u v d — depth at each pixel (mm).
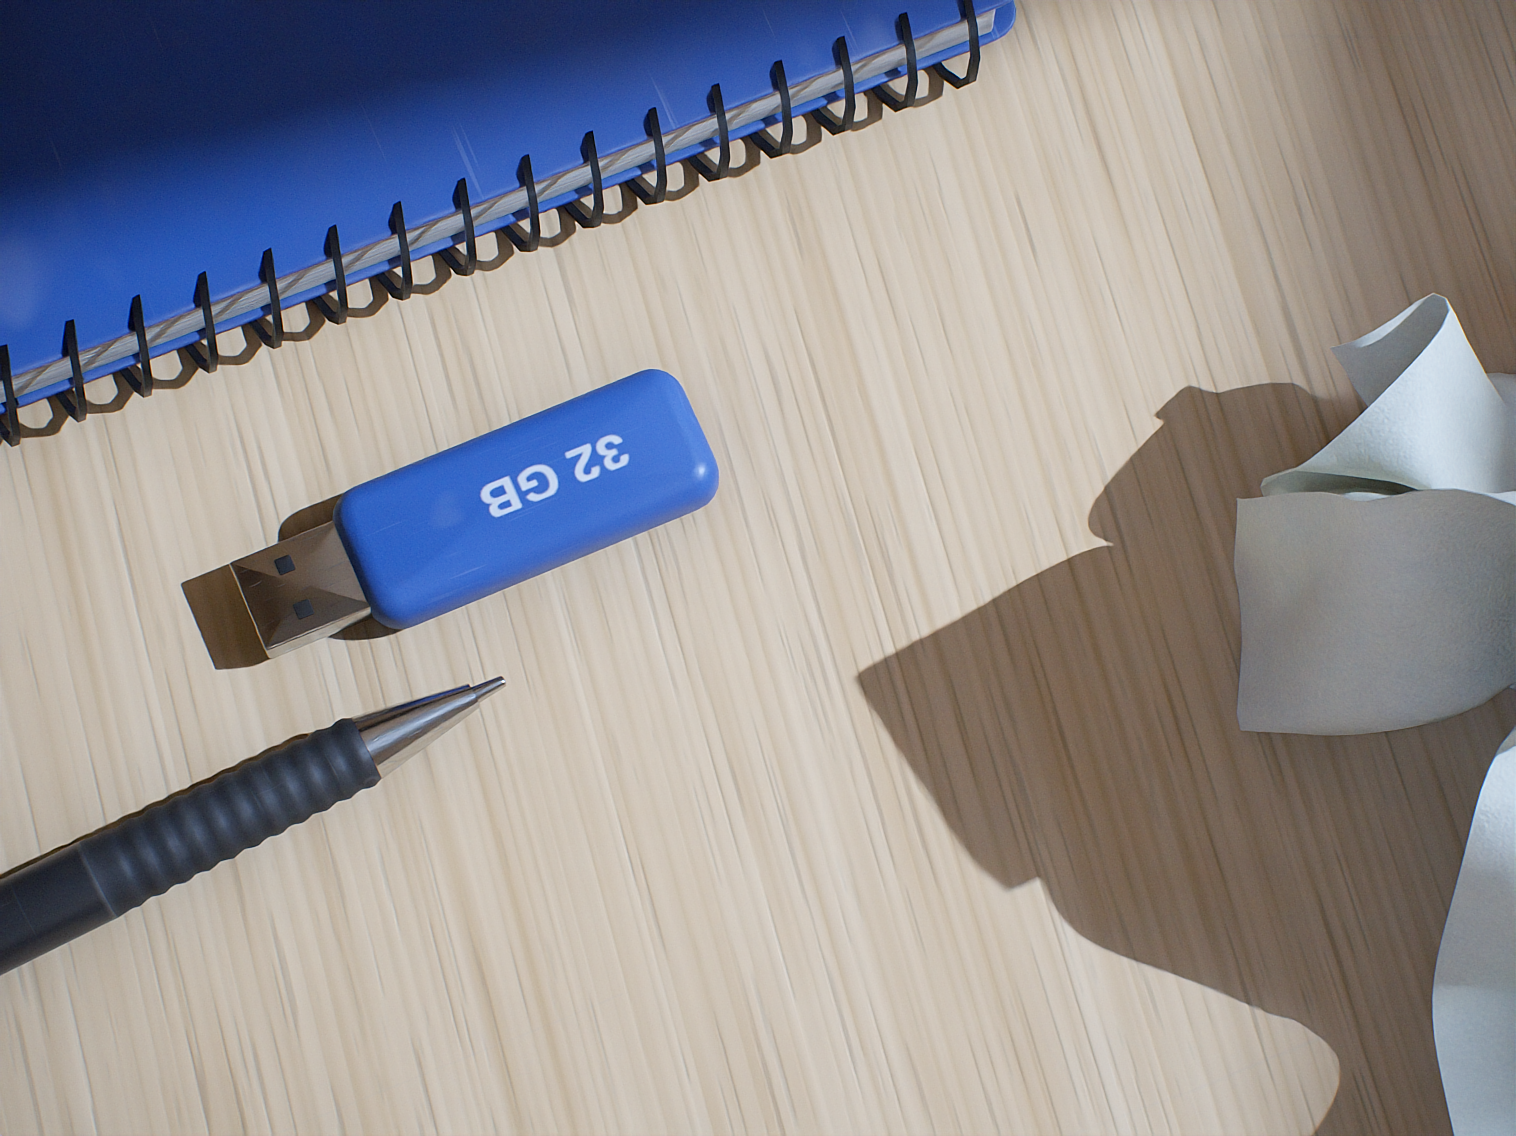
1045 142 467
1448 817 443
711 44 458
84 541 452
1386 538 402
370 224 451
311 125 455
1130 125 468
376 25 459
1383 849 442
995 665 448
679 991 437
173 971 438
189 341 458
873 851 442
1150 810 443
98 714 446
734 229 464
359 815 443
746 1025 436
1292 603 429
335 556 445
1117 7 472
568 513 444
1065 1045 436
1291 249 463
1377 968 438
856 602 450
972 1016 436
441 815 443
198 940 439
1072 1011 437
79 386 446
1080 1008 437
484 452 446
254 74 457
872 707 447
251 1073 435
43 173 453
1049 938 439
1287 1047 436
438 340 460
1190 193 465
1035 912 440
